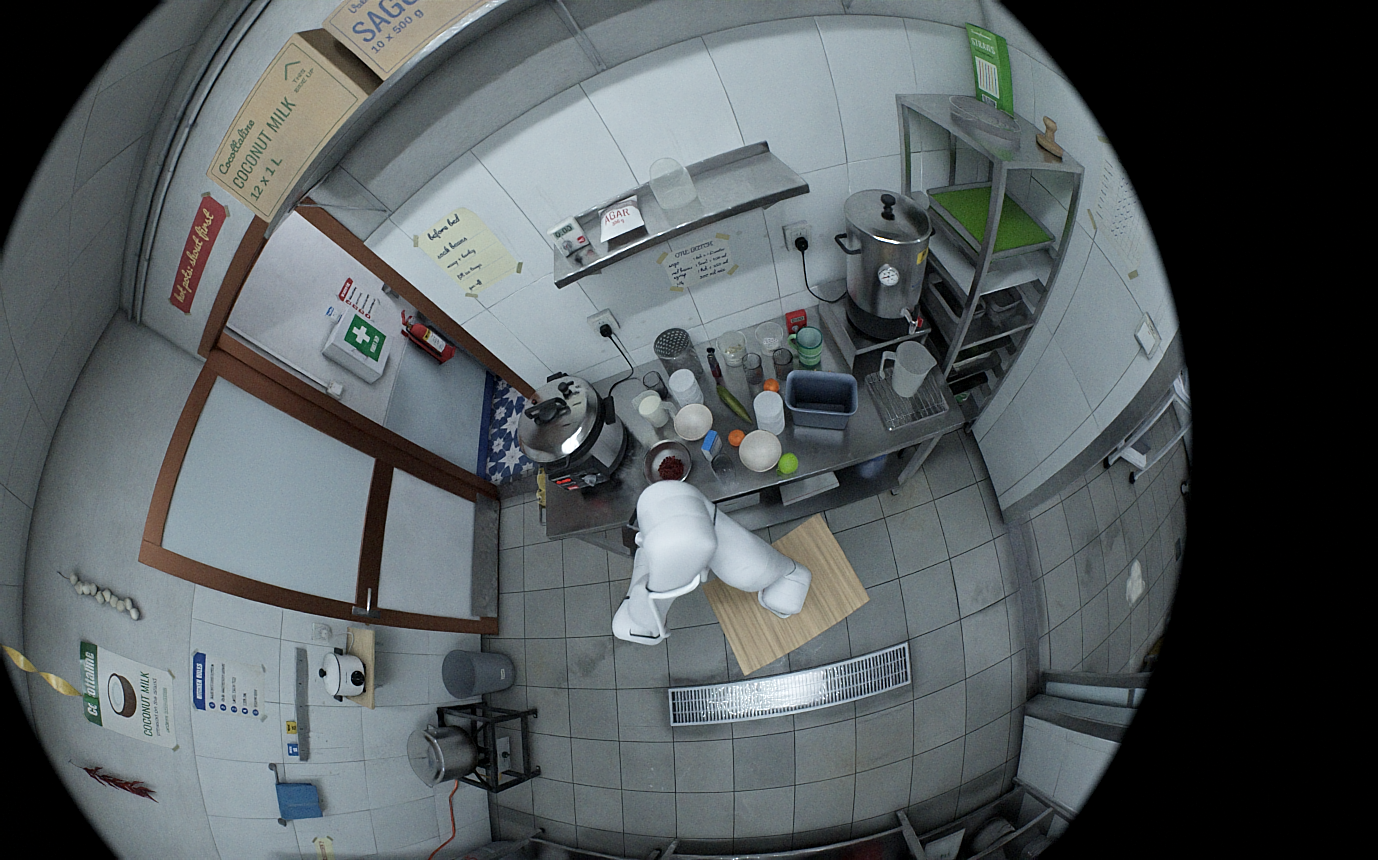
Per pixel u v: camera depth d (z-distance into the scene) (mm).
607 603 1969
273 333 1495
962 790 539
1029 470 758
